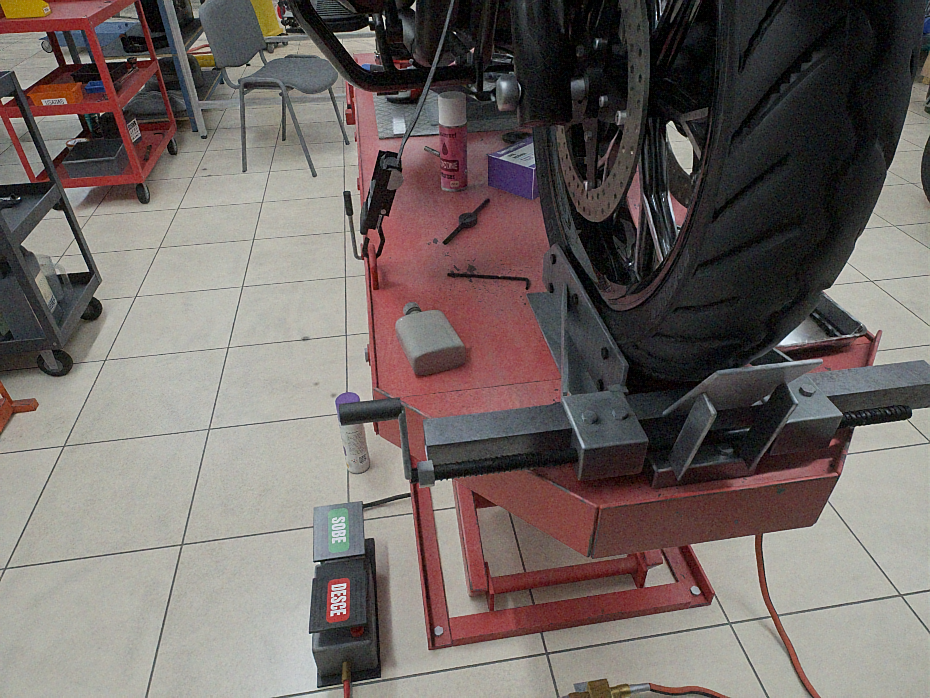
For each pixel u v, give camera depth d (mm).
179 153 3740
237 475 1731
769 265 486
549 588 1444
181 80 3853
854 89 416
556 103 687
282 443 1825
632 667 1298
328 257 2700
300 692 1270
